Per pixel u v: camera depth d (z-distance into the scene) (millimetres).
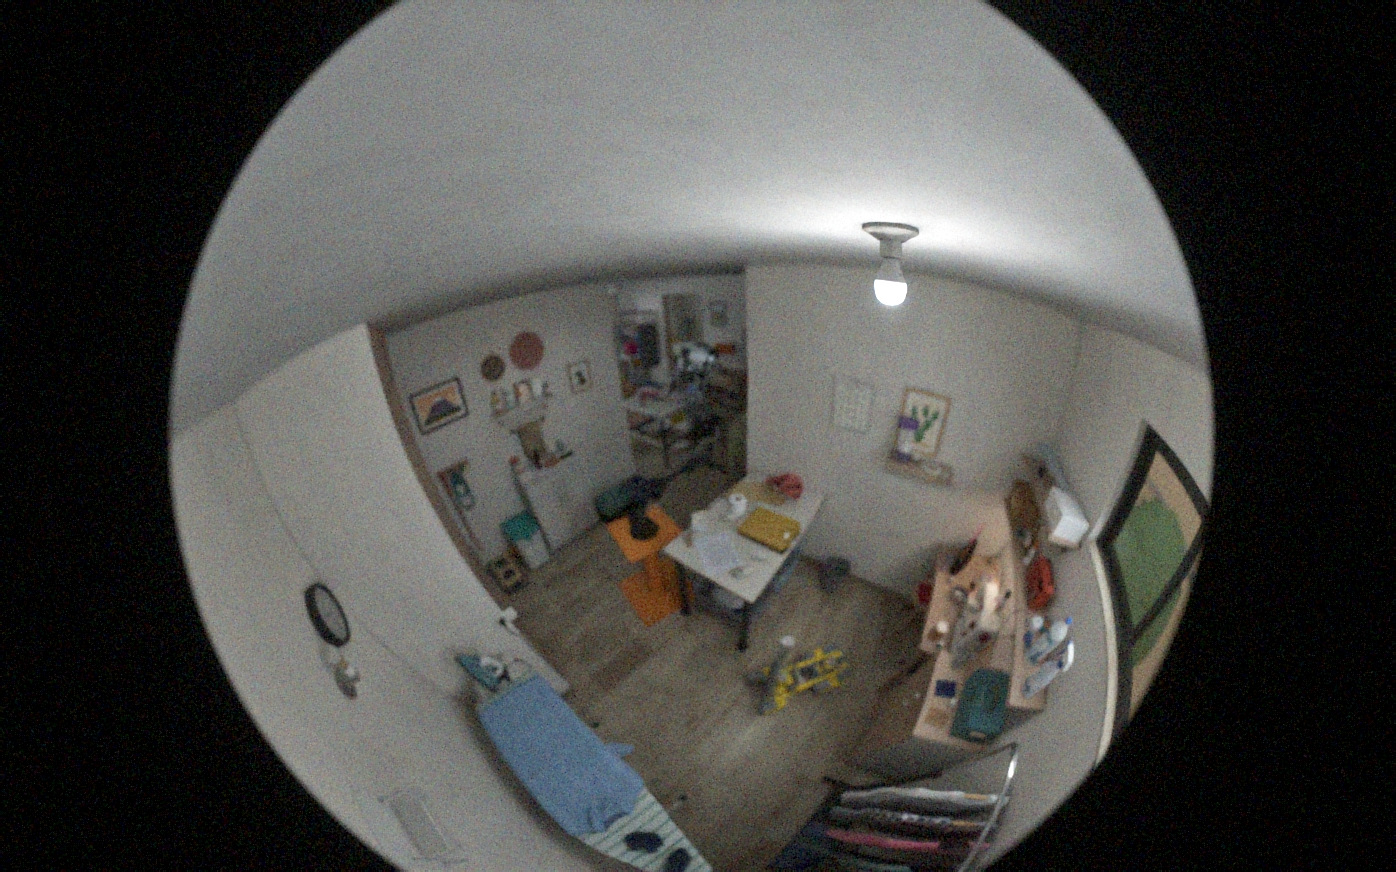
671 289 5487
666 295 5617
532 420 2747
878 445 1828
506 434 2566
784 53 58
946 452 1516
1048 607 579
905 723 757
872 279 1456
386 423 687
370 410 633
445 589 924
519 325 2396
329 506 528
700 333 9593
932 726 618
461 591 985
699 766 1168
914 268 1024
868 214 336
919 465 1579
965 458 1434
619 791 600
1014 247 243
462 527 2352
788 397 2153
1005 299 968
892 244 390
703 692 1657
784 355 2043
